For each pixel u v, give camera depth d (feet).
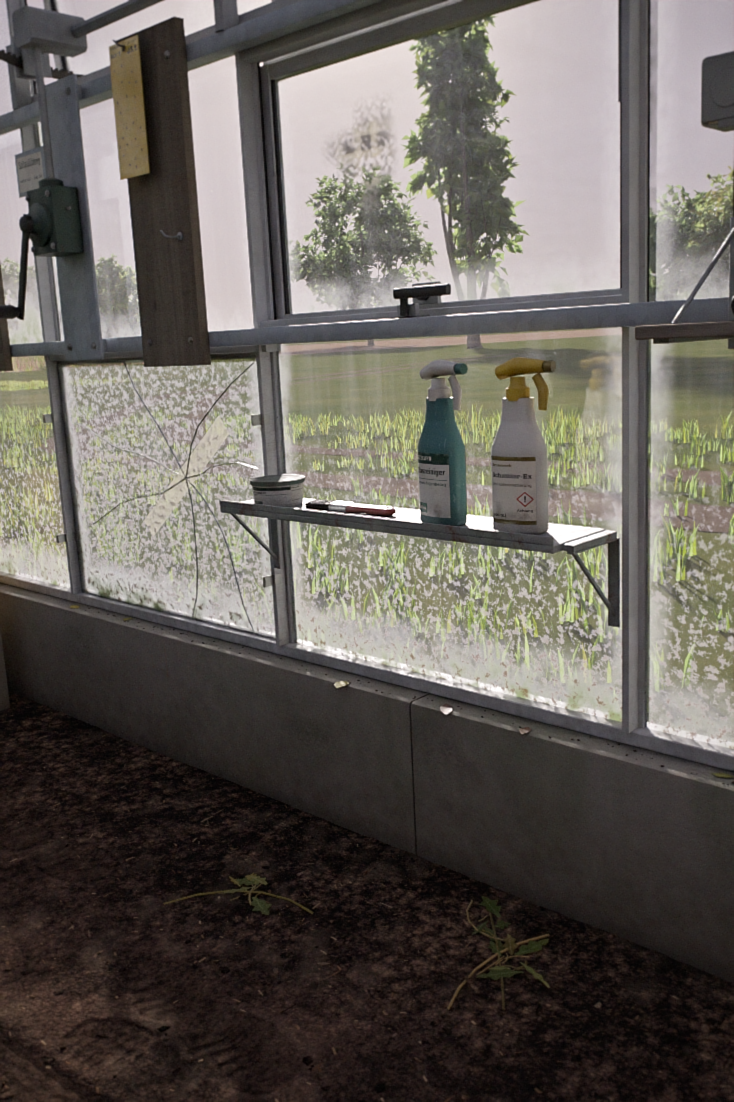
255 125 6.338
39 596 9.042
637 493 4.973
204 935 5.436
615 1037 4.503
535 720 5.591
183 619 7.732
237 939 5.383
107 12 6.833
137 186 6.790
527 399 4.870
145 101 6.576
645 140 4.647
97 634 8.260
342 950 5.253
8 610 9.261
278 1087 4.307
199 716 7.473
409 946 5.251
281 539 6.848
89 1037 4.677
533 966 5.032
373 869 6.019
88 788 7.362
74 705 8.732
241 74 6.226
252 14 6.086
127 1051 4.567
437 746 5.875
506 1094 4.196
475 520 5.422
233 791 7.183
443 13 5.330
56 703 8.948
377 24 5.690
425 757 5.957
